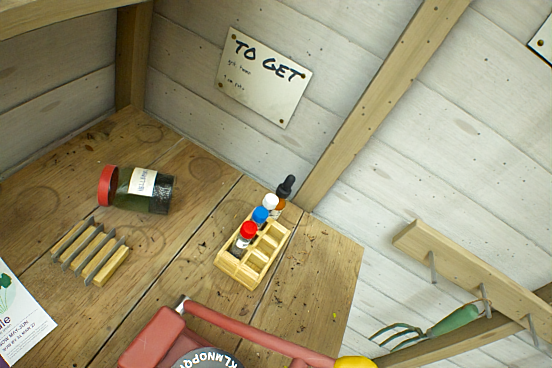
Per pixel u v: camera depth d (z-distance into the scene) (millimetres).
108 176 405
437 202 517
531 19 311
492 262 543
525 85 357
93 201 442
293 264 499
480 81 381
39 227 384
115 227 429
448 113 423
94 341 327
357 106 429
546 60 329
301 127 541
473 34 351
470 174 464
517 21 321
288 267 491
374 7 383
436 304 672
